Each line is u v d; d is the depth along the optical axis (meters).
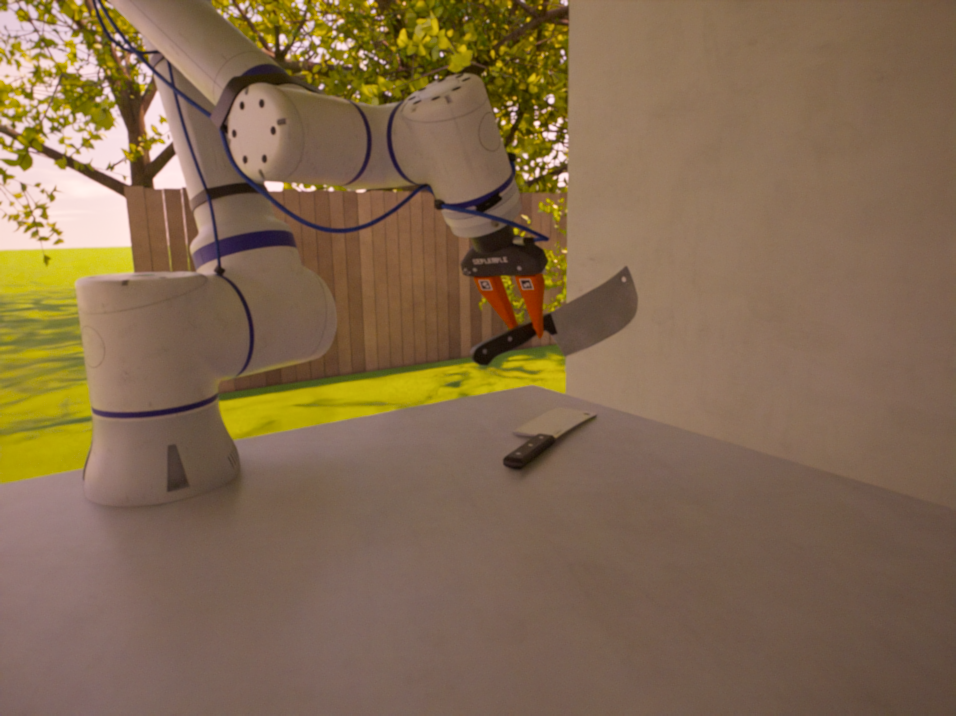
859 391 1.316
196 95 1.002
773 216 1.421
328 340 1.086
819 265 1.352
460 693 0.501
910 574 0.659
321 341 1.072
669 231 1.653
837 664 0.527
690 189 1.587
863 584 0.642
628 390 1.833
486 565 0.688
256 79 0.723
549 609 0.608
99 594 0.645
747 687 0.503
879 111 1.225
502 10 10.554
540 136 10.843
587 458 0.995
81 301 0.836
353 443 1.080
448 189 0.787
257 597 0.635
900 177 1.210
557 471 0.945
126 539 0.758
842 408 1.348
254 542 0.746
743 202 1.476
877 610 0.599
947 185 1.150
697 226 1.583
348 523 0.790
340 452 1.038
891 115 1.210
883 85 1.215
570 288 1.978
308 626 0.588
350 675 0.523
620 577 0.661
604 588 0.642
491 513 0.811
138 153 13.661
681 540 0.736
